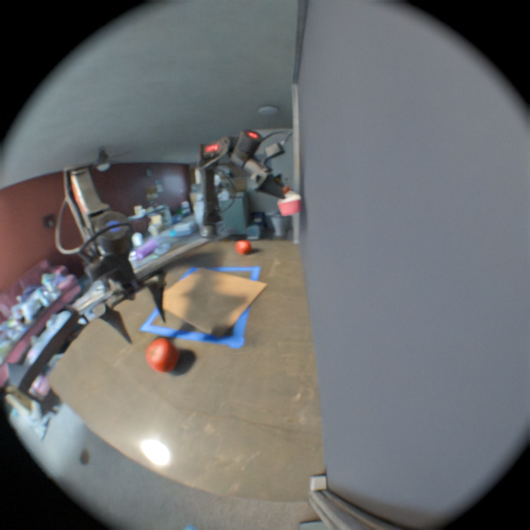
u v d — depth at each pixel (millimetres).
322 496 73
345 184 140
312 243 359
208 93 1218
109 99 578
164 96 997
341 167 144
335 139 146
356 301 128
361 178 105
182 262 648
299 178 615
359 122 86
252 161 401
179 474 106
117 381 210
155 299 259
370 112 68
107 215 194
